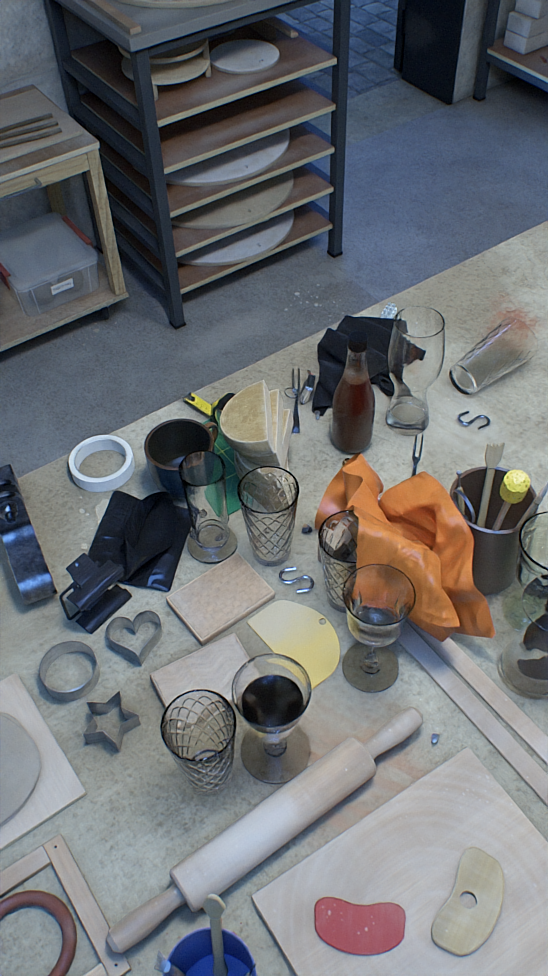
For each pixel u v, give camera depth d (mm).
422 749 1025
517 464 1306
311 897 913
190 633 1136
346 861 936
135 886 937
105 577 1116
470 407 1386
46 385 2593
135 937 875
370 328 1493
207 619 1135
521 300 1554
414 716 1014
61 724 1060
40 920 918
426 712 1055
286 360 1472
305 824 944
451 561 1064
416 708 1025
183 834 971
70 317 2595
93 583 1110
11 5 2388
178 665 1093
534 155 3339
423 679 1083
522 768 1001
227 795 997
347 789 964
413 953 876
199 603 1152
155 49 2108
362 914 897
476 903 899
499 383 1419
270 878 938
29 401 2551
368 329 1493
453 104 3617
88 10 2151
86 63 2475
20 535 1182
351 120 3559
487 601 1153
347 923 892
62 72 2542
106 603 1158
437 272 2885
